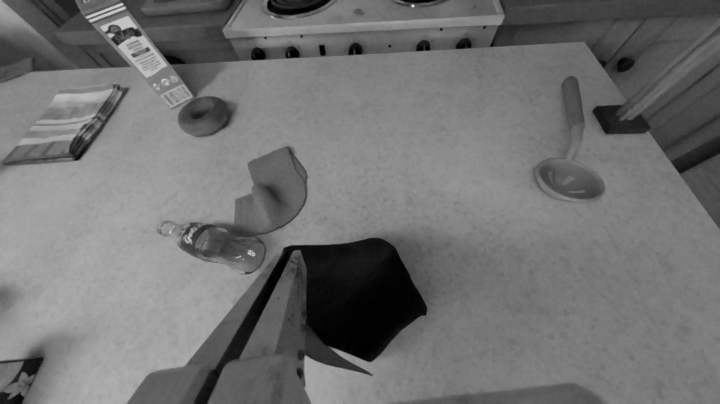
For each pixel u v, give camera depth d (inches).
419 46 24.80
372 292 11.98
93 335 12.26
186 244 12.24
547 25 24.60
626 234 12.30
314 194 15.19
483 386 9.89
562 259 11.99
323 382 10.44
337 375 10.51
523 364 10.12
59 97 21.91
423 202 14.23
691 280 11.07
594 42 25.57
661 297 10.85
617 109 15.70
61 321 12.75
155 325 12.22
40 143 19.10
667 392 9.33
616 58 26.75
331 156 16.58
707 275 11.11
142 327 12.23
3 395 10.54
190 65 23.91
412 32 24.38
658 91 13.56
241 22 26.20
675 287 10.99
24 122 21.71
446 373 10.21
